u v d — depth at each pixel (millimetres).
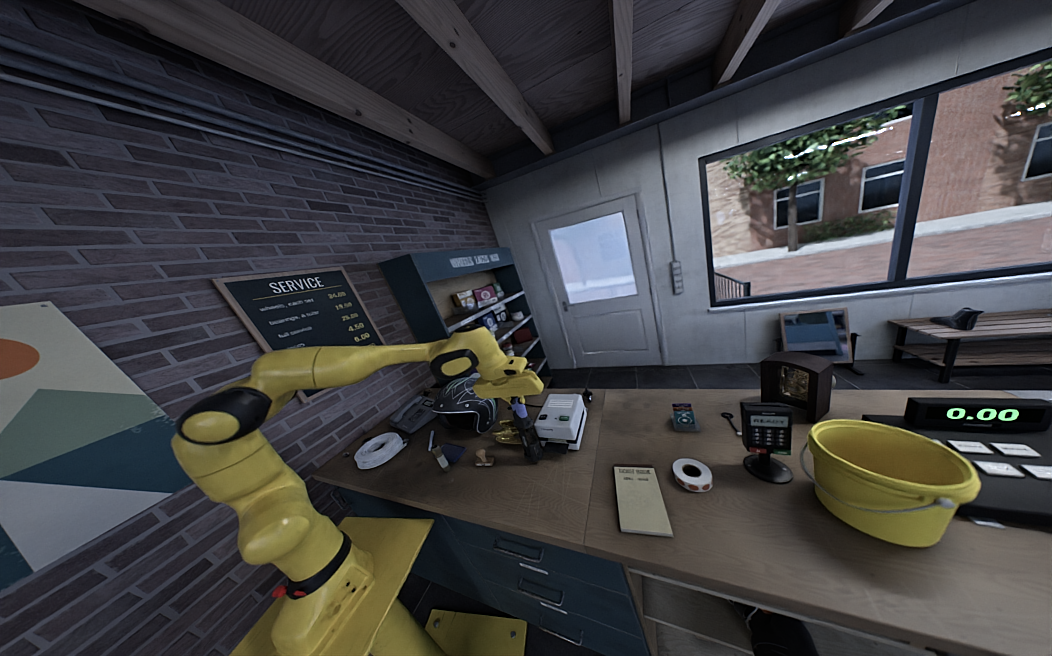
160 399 748
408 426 1176
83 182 695
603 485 697
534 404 1163
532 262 2822
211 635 759
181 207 843
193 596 743
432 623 1103
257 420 455
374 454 981
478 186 2513
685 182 2084
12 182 615
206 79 946
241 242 959
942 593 395
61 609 587
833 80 1622
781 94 1718
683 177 2075
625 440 836
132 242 749
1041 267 1679
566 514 642
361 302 1317
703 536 534
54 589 584
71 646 589
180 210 840
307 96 1043
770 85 1718
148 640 673
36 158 644
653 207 2230
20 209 616
